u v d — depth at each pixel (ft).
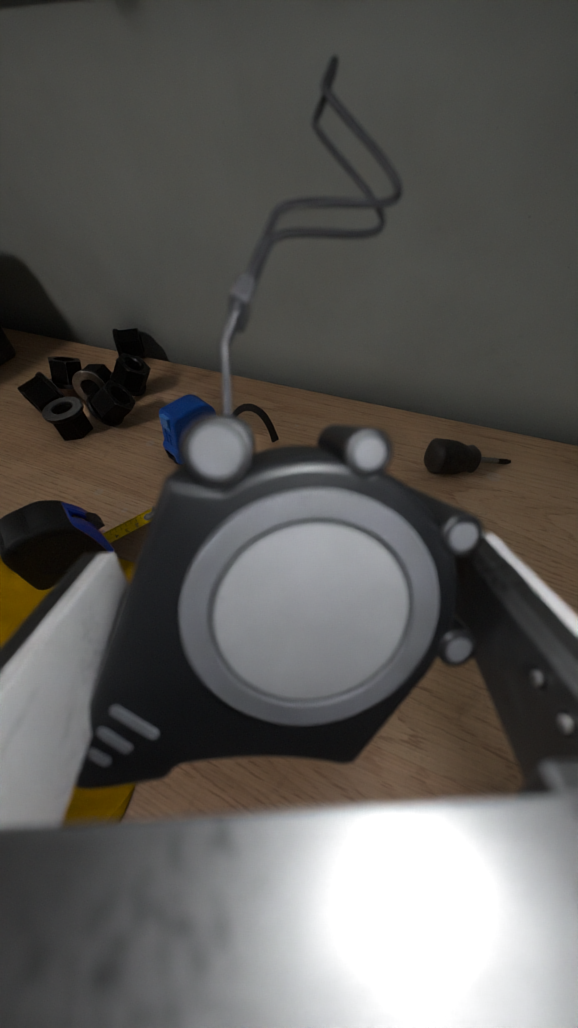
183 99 1.062
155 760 0.271
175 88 1.050
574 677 0.184
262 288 1.392
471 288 1.138
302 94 0.961
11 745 0.189
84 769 0.266
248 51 0.940
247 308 0.220
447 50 0.821
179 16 0.940
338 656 0.261
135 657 0.247
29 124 1.272
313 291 1.328
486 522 1.145
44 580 1.003
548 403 1.308
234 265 1.367
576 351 1.157
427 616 0.258
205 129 1.095
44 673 0.216
